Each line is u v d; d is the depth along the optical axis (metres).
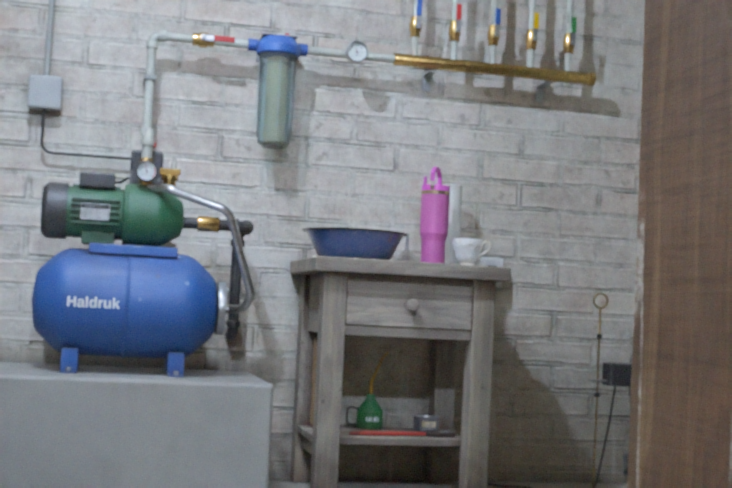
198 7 3.254
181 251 3.212
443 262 3.130
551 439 3.439
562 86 3.499
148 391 2.685
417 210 3.373
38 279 2.798
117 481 2.659
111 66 3.193
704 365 1.002
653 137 1.125
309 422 3.195
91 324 2.765
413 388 3.349
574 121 3.500
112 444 2.661
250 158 3.270
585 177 3.499
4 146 3.116
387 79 3.371
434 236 3.113
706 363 0.999
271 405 2.752
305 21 3.324
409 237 3.365
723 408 0.967
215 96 3.255
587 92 3.516
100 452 2.654
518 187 3.450
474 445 2.970
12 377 2.618
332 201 3.319
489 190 3.428
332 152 3.323
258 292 3.259
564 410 3.450
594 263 3.496
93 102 3.177
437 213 3.114
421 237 3.138
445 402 3.287
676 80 1.085
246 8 3.285
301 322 3.206
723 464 0.961
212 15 3.262
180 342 2.835
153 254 2.859
